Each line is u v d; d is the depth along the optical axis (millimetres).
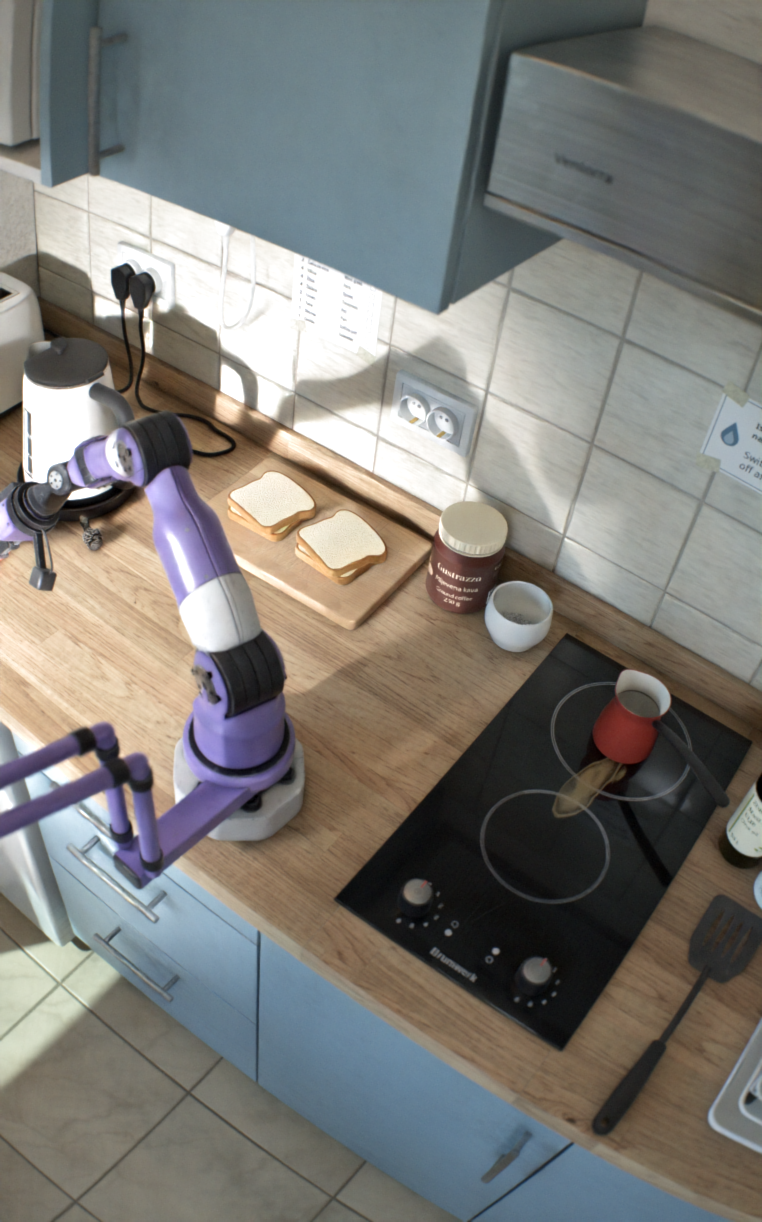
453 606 1361
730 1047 966
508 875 1094
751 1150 875
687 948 1052
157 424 951
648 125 667
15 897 1813
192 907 1271
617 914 1070
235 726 996
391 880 1076
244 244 1391
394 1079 1207
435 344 1290
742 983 1023
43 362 1310
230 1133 1650
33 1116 1606
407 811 1148
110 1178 1544
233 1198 1555
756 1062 950
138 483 963
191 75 860
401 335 1316
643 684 1214
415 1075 1155
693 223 691
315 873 1078
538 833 1137
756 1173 854
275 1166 1613
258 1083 1627
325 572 1356
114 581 1348
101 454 1065
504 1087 927
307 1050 1342
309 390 1477
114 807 915
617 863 1118
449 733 1233
